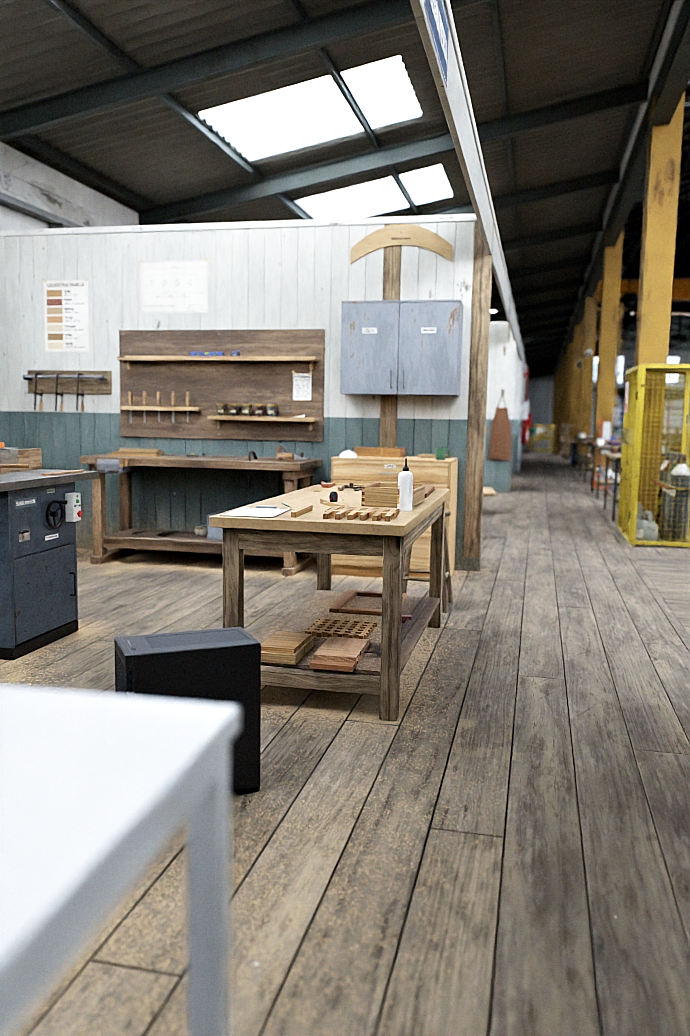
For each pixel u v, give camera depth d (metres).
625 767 2.962
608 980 1.834
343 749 3.078
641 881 2.231
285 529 3.334
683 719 3.451
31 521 4.187
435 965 1.875
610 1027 1.693
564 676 4.090
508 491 13.753
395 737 3.202
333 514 3.476
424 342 6.283
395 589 3.304
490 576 6.490
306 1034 1.659
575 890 2.183
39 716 0.971
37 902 0.604
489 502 12.178
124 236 7.027
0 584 4.058
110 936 1.967
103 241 7.074
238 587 3.454
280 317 6.815
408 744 3.136
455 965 1.876
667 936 1.995
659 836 2.476
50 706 1.004
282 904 2.098
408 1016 1.714
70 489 4.526
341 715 3.426
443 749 3.094
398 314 6.301
